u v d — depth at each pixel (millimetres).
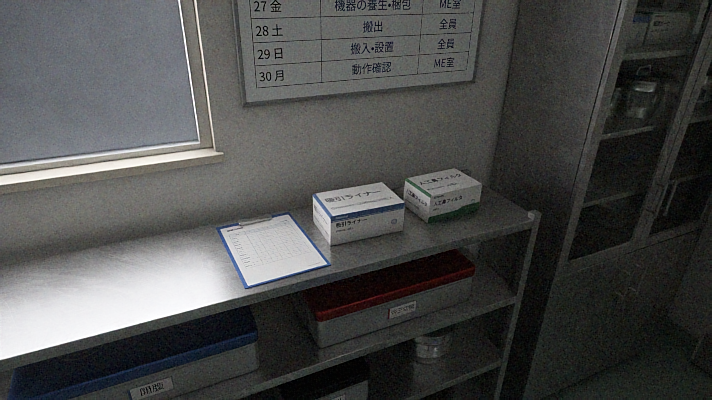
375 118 1541
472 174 1847
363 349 1358
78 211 1257
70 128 1237
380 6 1371
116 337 992
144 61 1246
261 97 1331
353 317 1352
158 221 1367
